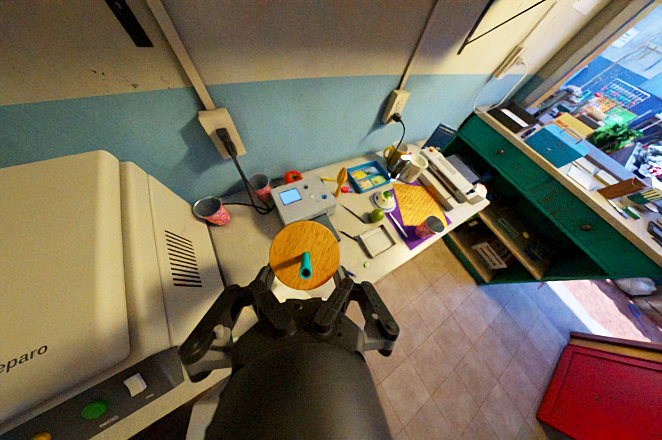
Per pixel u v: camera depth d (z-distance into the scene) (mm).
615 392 938
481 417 1003
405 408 965
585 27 748
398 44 413
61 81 218
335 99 467
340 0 291
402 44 418
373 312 113
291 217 486
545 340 1307
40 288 164
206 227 488
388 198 636
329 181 684
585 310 1517
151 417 318
